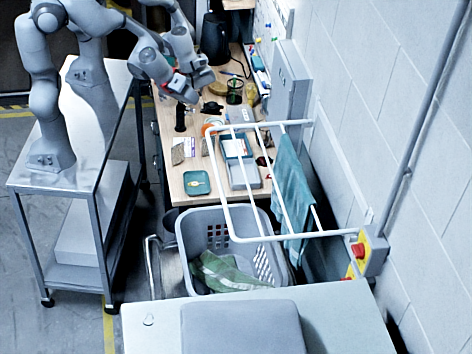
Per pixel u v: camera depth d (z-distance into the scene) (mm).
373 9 1548
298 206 1907
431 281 1396
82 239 3060
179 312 1492
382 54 1524
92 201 2505
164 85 2271
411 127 1412
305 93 2115
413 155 1417
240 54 3113
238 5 2747
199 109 2812
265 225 2264
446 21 1217
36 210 3649
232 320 1375
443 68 1215
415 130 1337
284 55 2166
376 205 1660
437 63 1210
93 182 2501
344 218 1921
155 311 1522
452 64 1212
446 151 1270
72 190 2470
